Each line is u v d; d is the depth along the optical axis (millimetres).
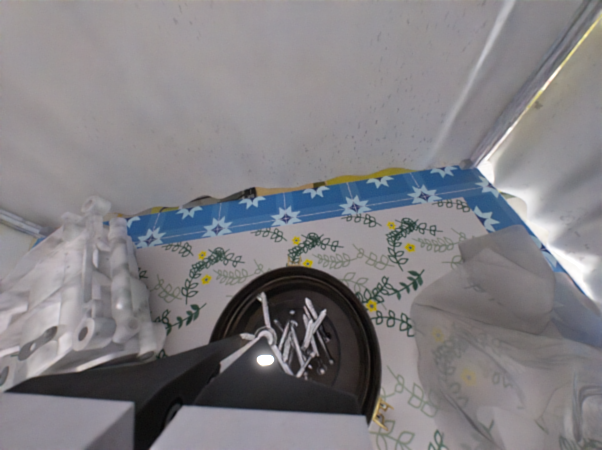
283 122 353
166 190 449
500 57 317
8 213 425
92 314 203
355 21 262
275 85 303
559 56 287
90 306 213
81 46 252
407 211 423
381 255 376
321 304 337
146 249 433
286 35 259
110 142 342
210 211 476
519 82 339
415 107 373
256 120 351
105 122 318
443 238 382
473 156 456
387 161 478
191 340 327
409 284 343
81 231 291
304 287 342
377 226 410
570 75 311
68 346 214
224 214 467
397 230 401
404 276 351
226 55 272
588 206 310
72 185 420
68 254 278
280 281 317
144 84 282
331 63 294
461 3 257
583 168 309
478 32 275
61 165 362
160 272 399
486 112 384
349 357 292
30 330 237
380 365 224
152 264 411
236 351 88
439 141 423
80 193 442
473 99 372
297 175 462
